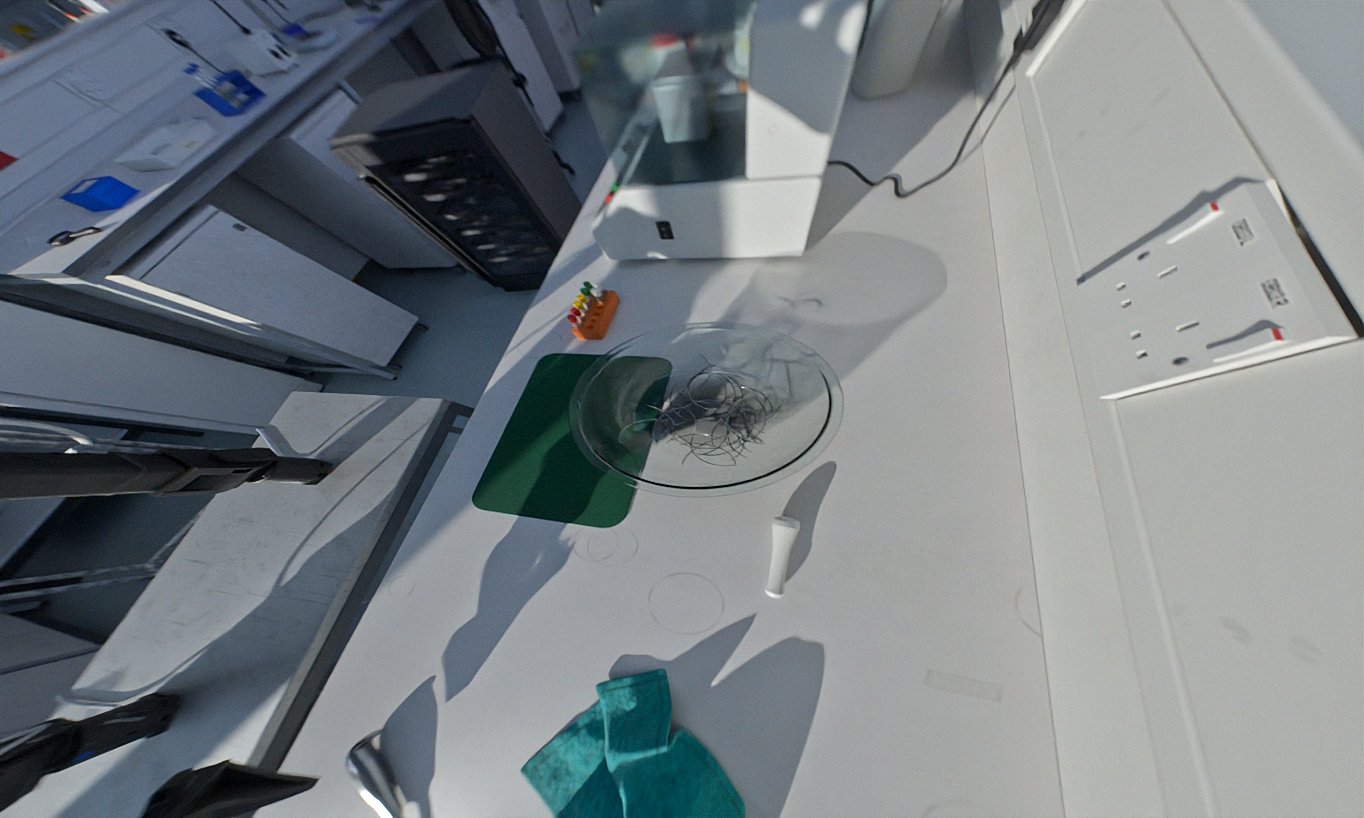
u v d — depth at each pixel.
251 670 0.384
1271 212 0.152
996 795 0.247
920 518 0.328
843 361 0.411
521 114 1.213
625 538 0.365
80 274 0.893
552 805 0.281
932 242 0.465
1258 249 0.151
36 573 1.587
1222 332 0.157
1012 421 0.352
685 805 0.250
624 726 0.284
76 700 0.400
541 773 0.291
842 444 0.370
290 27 1.431
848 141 0.583
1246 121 0.170
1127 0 0.254
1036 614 0.285
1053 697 0.261
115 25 1.191
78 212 1.020
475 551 0.385
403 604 0.373
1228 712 0.140
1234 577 0.145
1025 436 0.336
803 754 0.272
